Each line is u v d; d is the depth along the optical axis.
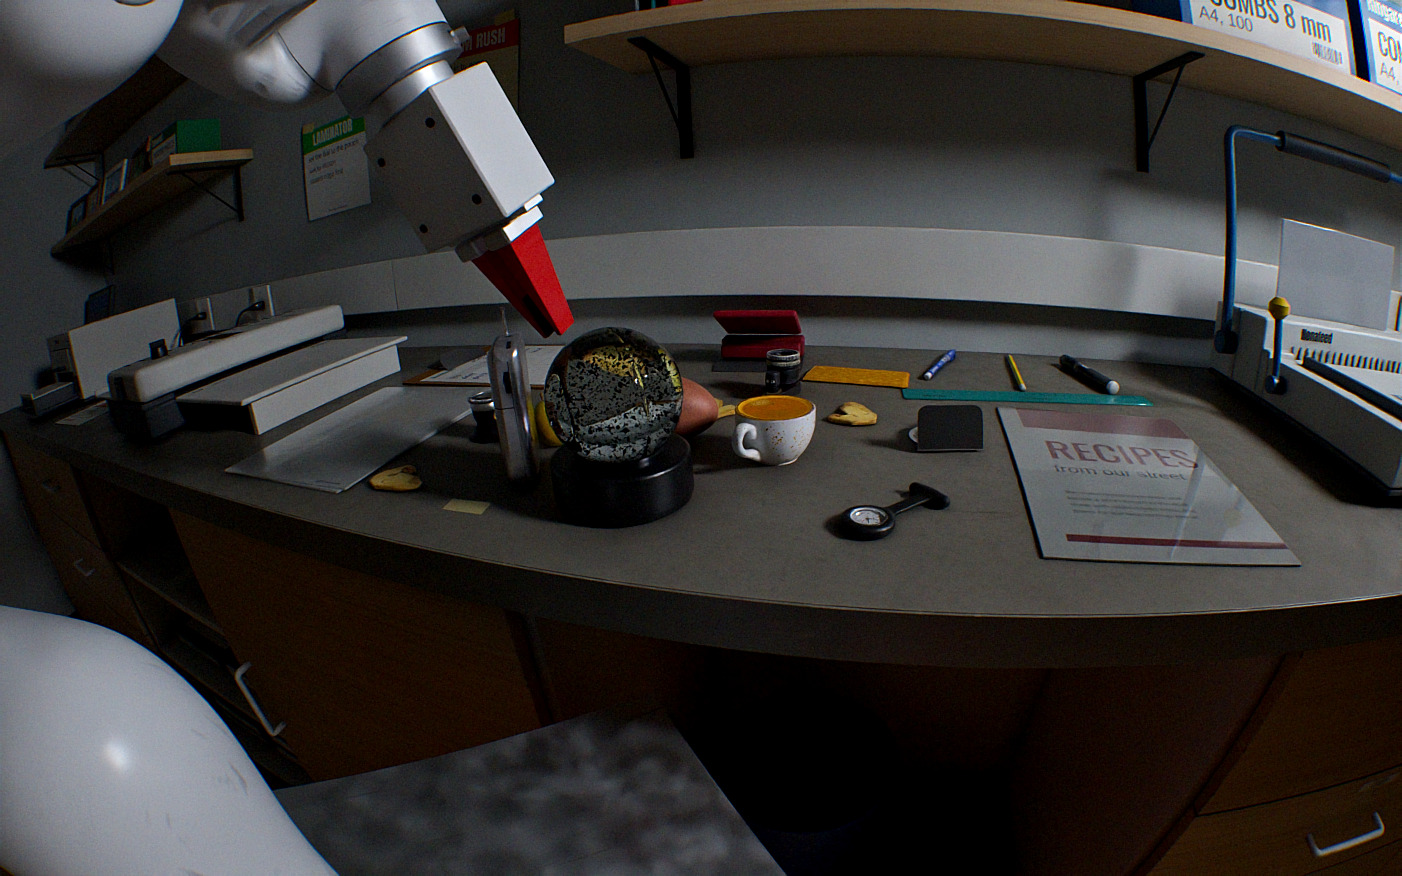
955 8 0.492
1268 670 0.292
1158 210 0.673
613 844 0.299
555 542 0.390
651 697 0.426
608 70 0.815
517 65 0.840
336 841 0.272
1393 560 0.233
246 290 1.140
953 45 0.624
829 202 0.811
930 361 0.780
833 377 0.709
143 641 0.905
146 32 0.075
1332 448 0.378
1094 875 0.462
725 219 0.859
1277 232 0.611
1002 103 0.691
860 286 0.808
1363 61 0.343
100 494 0.797
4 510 1.031
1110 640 0.275
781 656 0.965
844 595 0.321
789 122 0.783
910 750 0.978
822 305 0.868
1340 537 0.278
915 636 0.305
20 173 0.959
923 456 0.490
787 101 0.772
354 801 0.307
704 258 0.852
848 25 0.580
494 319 1.020
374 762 0.621
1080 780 0.597
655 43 0.647
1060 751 0.696
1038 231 0.742
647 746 0.378
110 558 0.816
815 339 0.888
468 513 0.431
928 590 0.317
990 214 0.754
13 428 0.853
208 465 0.539
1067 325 0.775
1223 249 0.656
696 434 0.544
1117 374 0.697
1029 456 0.469
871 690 0.946
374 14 0.230
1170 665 0.450
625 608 0.349
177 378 0.654
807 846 0.644
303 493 0.468
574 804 0.328
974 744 0.938
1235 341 0.571
